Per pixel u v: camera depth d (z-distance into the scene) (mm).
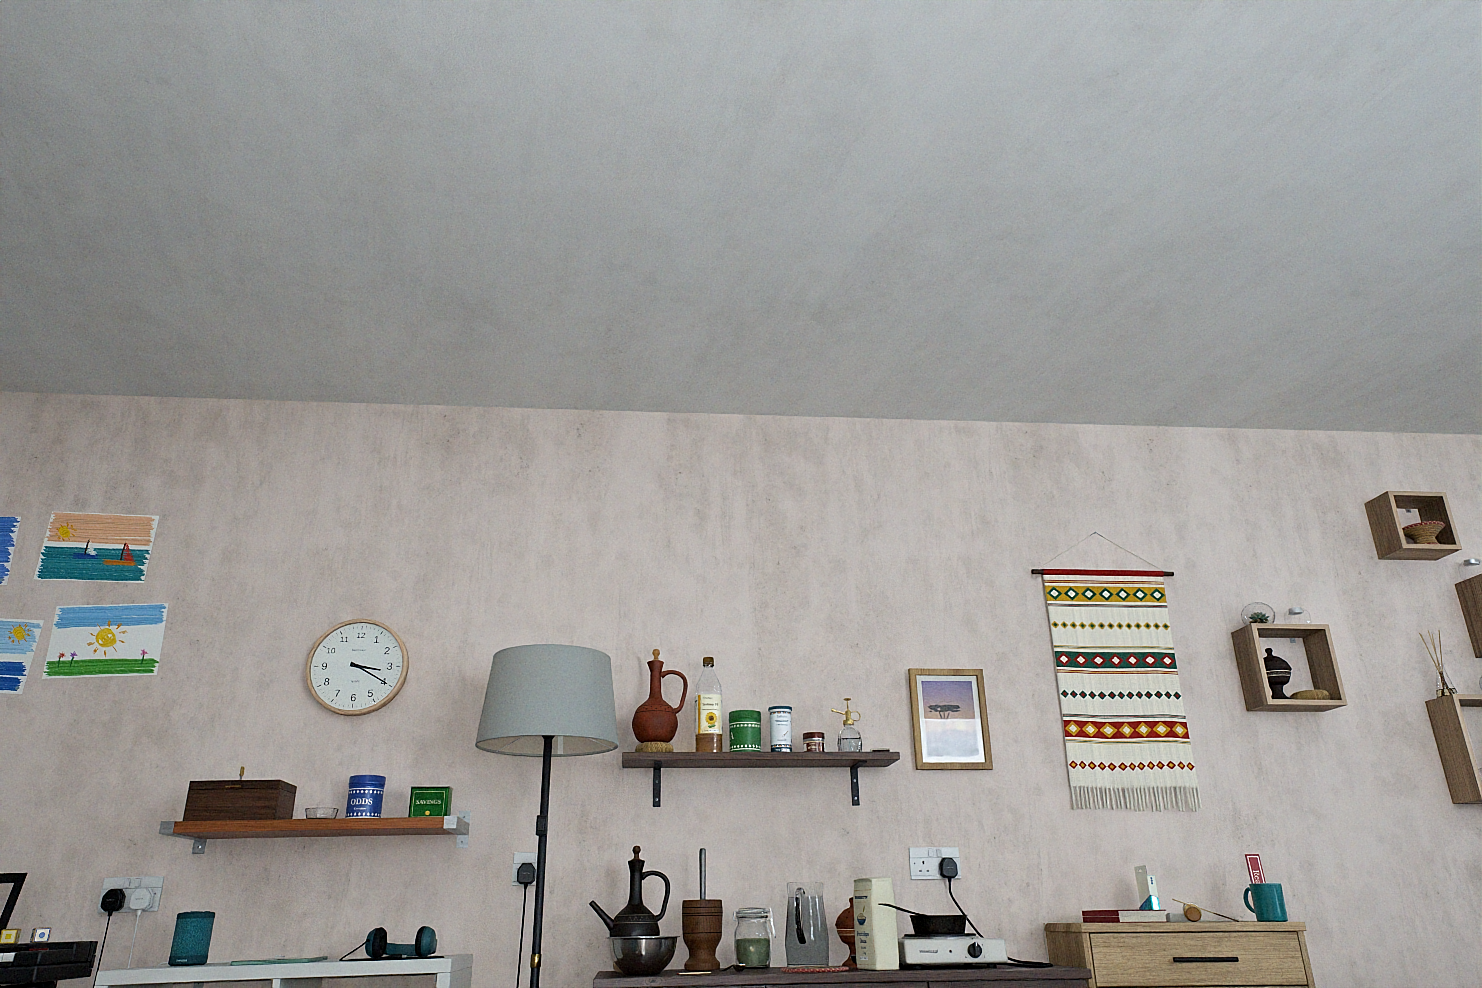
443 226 2554
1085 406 3518
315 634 3120
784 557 3355
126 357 3118
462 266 2710
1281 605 3465
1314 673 3366
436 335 3024
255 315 2914
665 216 2530
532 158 2333
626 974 2573
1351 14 2011
